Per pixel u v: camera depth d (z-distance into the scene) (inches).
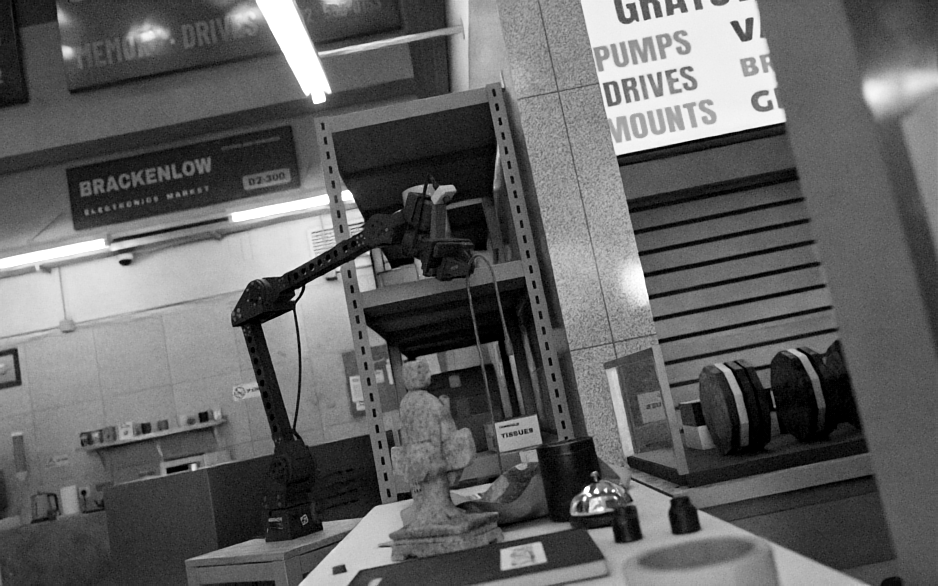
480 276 79.34
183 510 113.23
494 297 97.21
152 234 275.88
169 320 277.47
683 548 22.90
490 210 118.20
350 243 67.04
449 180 111.25
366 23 286.80
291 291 73.24
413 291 79.28
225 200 280.37
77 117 272.82
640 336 73.38
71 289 279.46
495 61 87.86
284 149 281.91
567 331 73.56
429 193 90.47
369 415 77.74
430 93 193.78
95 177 281.89
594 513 38.96
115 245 273.06
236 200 282.37
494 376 137.06
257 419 272.66
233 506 111.44
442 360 273.43
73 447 272.61
